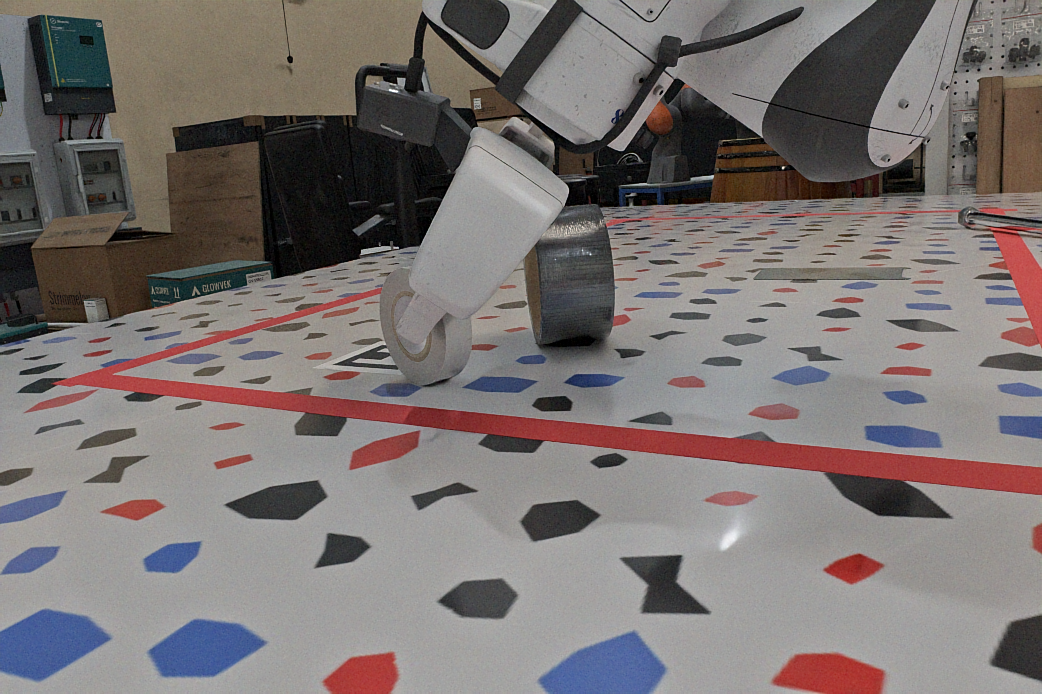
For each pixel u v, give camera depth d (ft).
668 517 0.931
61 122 11.851
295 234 12.619
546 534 0.916
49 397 1.724
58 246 9.483
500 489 1.051
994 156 5.661
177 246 9.992
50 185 11.999
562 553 0.869
